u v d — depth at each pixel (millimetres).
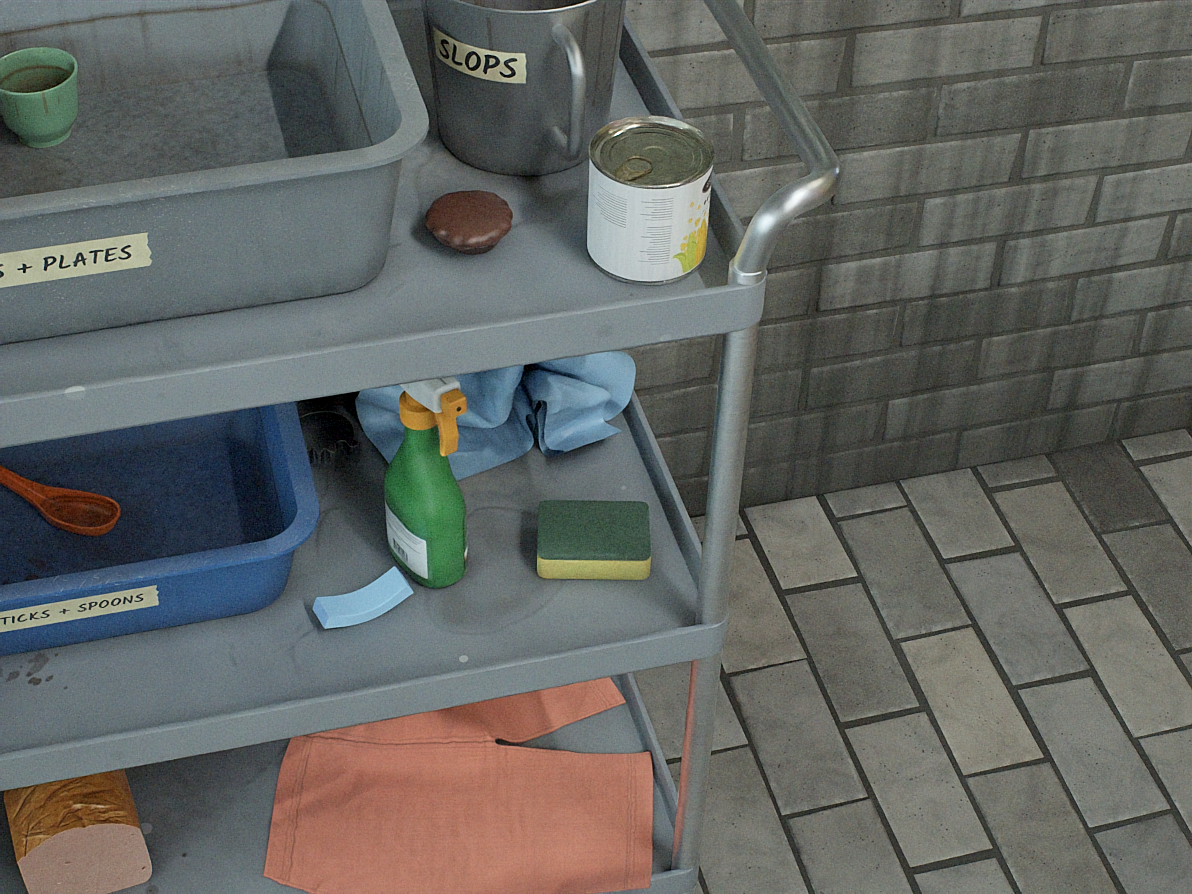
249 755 1877
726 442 1388
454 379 1431
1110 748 2100
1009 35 1969
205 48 1484
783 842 1998
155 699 1482
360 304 1296
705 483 2308
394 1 1586
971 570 2297
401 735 1845
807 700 2142
